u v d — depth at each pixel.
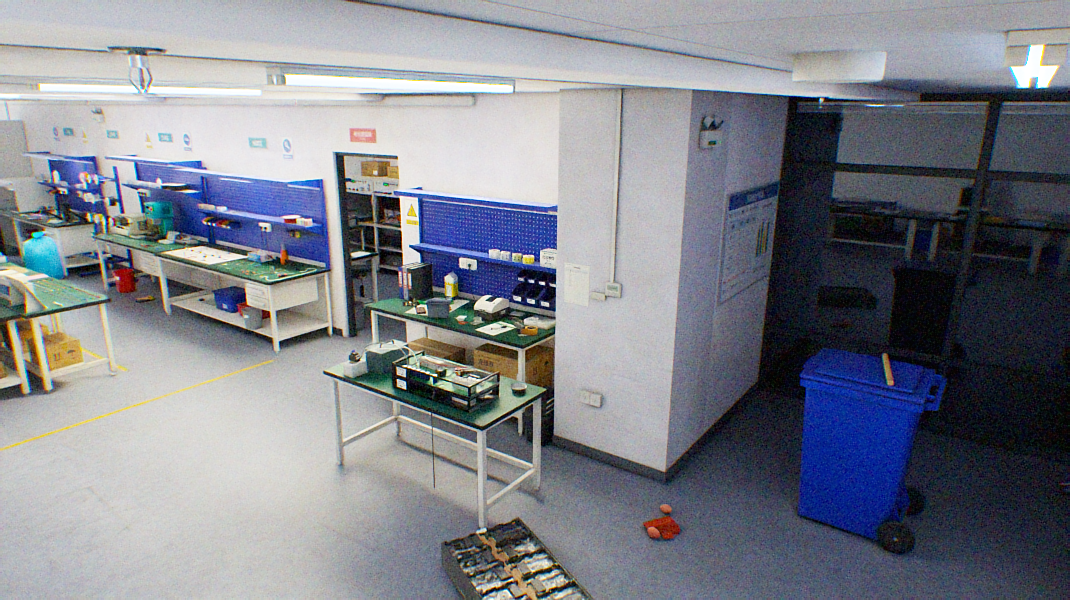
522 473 4.858
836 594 3.664
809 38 1.236
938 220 6.923
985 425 5.646
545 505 4.468
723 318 5.187
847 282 7.579
